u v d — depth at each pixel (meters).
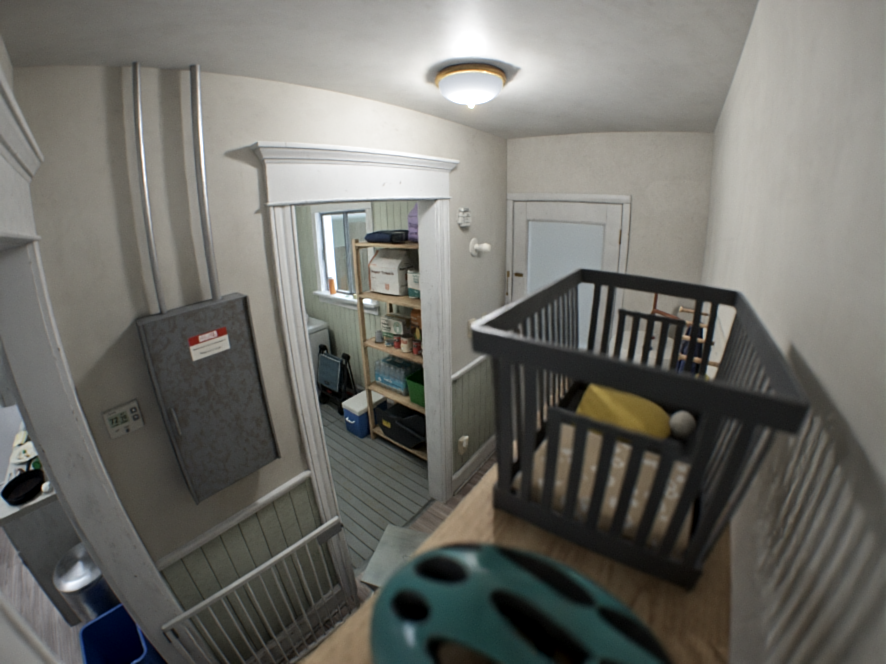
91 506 0.746
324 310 4.132
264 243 1.192
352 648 0.228
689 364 0.481
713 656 0.188
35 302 0.601
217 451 1.052
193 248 0.987
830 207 0.257
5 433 2.008
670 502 0.305
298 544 1.347
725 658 0.183
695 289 0.462
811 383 0.272
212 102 0.930
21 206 0.477
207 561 1.134
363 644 0.232
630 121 1.696
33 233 0.574
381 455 3.126
